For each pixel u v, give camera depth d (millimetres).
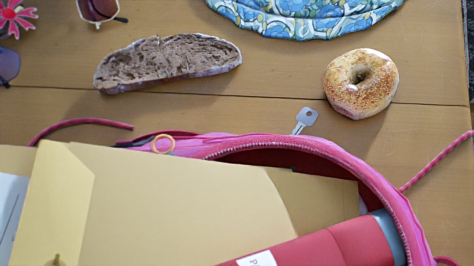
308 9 815
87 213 509
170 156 566
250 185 584
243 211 568
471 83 1121
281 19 805
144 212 529
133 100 738
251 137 614
